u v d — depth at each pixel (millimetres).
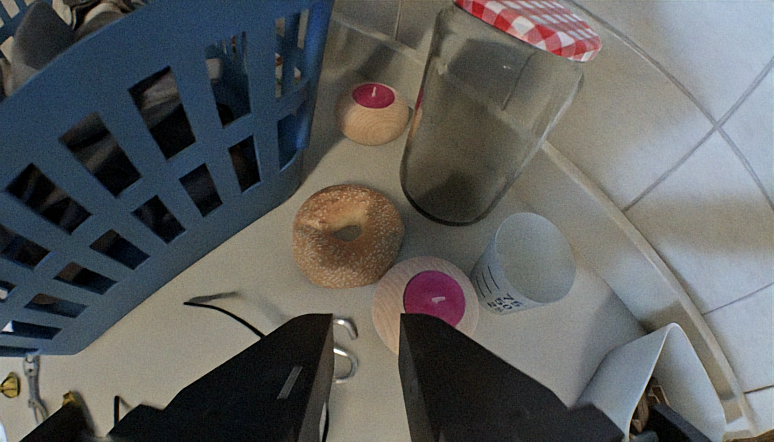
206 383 65
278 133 263
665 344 151
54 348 133
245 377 70
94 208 103
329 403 179
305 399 63
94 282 193
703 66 92
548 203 245
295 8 102
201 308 200
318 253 199
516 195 269
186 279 209
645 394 162
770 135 66
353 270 197
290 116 227
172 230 206
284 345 89
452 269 186
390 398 184
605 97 172
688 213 155
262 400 61
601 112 183
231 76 286
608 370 173
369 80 333
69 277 146
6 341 88
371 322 207
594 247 225
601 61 157
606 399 146
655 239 194
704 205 138
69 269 144
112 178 187
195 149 129
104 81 69
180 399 57
